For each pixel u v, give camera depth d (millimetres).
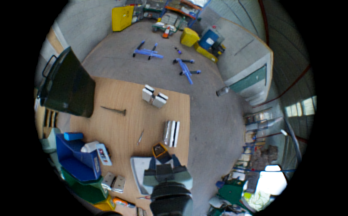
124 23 1215
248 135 2980
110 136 201
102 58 934
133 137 253
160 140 298
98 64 862
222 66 2591
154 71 1402
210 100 1804
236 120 2276
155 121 321
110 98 257
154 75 1372
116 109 258
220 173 1118
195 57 2272
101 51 938
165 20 2398
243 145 2230
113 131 218
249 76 1686
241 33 1244
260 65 1037
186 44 2330
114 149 185
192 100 1543
